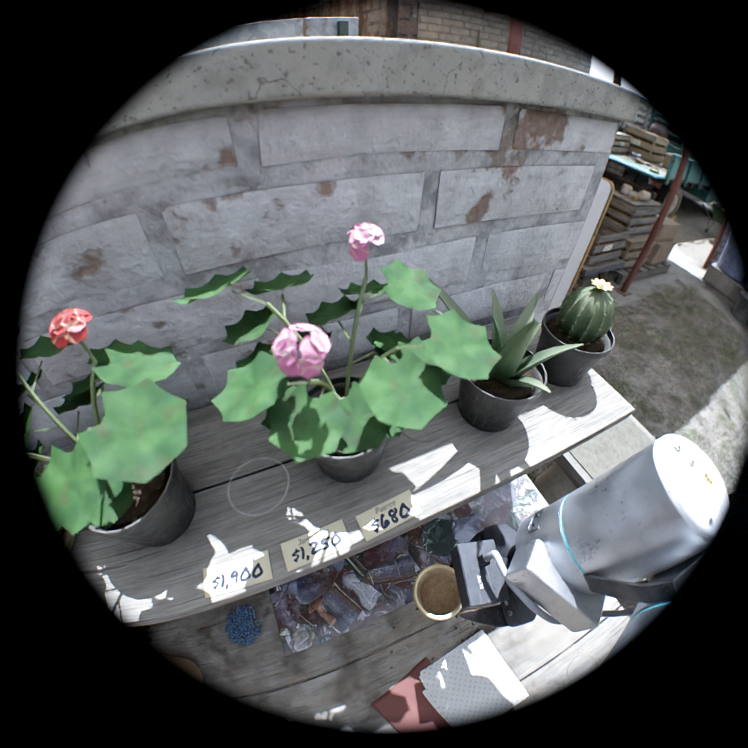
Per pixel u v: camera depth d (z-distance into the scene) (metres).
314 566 0.316
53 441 0.375
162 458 0.183
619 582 0.216
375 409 0.220
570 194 0.461
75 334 0.201
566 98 0.332
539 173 0.414
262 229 0.325
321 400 0.234
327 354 0.484
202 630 0.532
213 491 0.364
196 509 0.347
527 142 0.375
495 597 0.316
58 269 0.258
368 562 0.642
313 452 0.219
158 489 0.283
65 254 0.253
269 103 0.253
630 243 2.846
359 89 0.258
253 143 0.271
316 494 0.368
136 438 0.185
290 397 0.233
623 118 0.379
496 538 0.396
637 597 0.200
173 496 0.293
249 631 0.541
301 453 0.215
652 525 0.206
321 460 0.332
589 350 0.439
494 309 0.385
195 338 0.376
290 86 0.237
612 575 0.237
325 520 0.348
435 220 0.403
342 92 0.256
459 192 0.388
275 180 0.301
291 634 0.543
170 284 0.323
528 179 0.414
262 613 0.566
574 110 0.352
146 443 0.185
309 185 0.316
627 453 1.111
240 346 0.413
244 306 0.376
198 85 0.209
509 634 0.550
